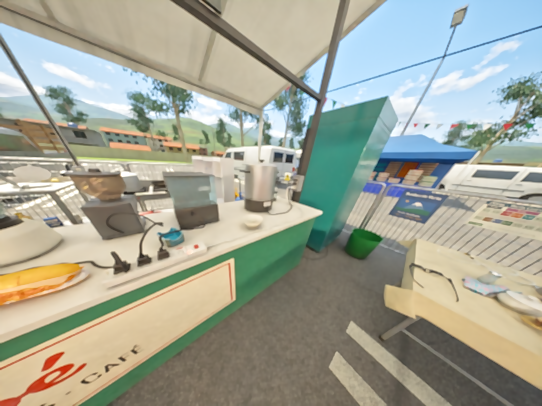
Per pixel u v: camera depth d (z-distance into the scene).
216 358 0.687
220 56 1.569
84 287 0.324
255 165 0.715
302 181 1.060
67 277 0.309
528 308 0.455
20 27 1.088
